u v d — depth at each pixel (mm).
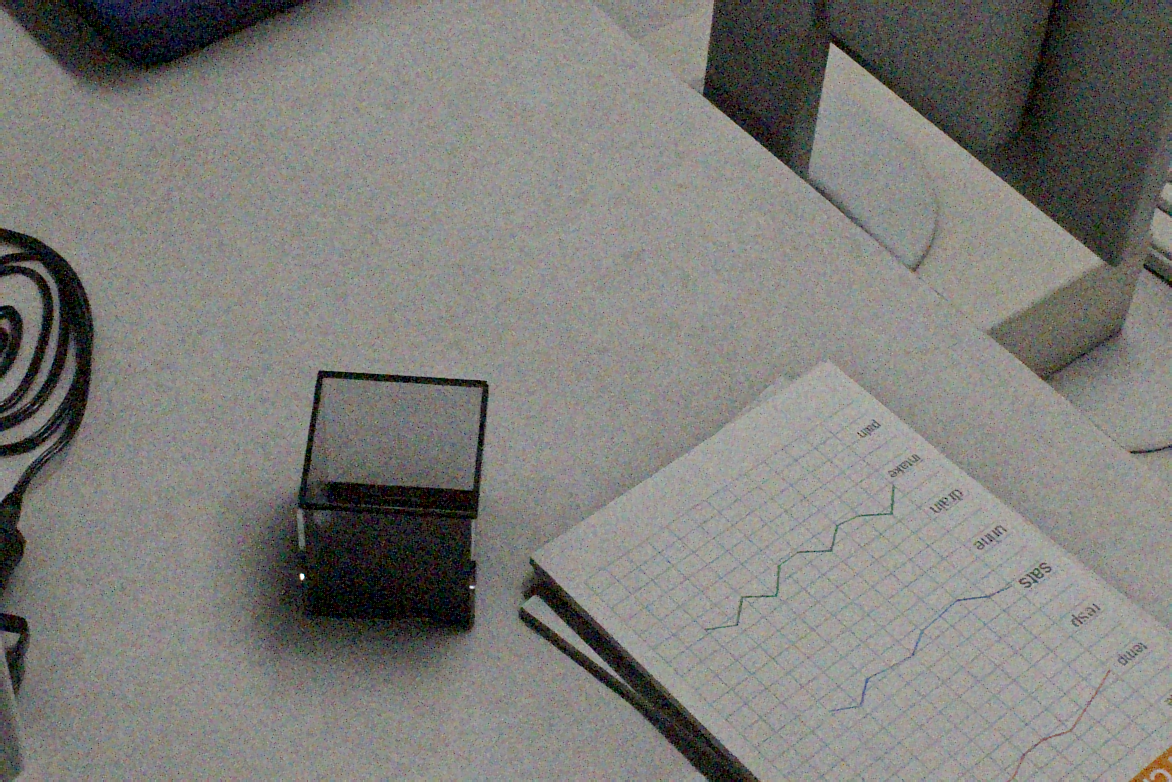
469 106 1265
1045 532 1086
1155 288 1549
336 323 1154
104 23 1260
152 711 999
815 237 1209
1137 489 1106
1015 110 1227
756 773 971
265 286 1168
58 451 1074
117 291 1161
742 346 1156
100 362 1130
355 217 1204
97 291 1161
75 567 1048
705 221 1214
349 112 1257
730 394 1134
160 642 1023
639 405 1127
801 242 1207
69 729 991
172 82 1267
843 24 1284
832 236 1210
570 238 1201
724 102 1396
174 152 1230
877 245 1208
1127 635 1027
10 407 1106
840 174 1451
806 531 1057
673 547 1048
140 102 1255
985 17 1186
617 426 1117
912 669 1009
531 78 1282
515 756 992
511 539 1069
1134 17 1151
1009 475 1108
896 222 1431
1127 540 1085
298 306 1160
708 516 1060
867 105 1519
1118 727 995
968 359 1157
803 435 1095
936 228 1446
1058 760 982
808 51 1312
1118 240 1234
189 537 1062
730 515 1061
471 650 1027
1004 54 1192
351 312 1159
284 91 1266
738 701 994
